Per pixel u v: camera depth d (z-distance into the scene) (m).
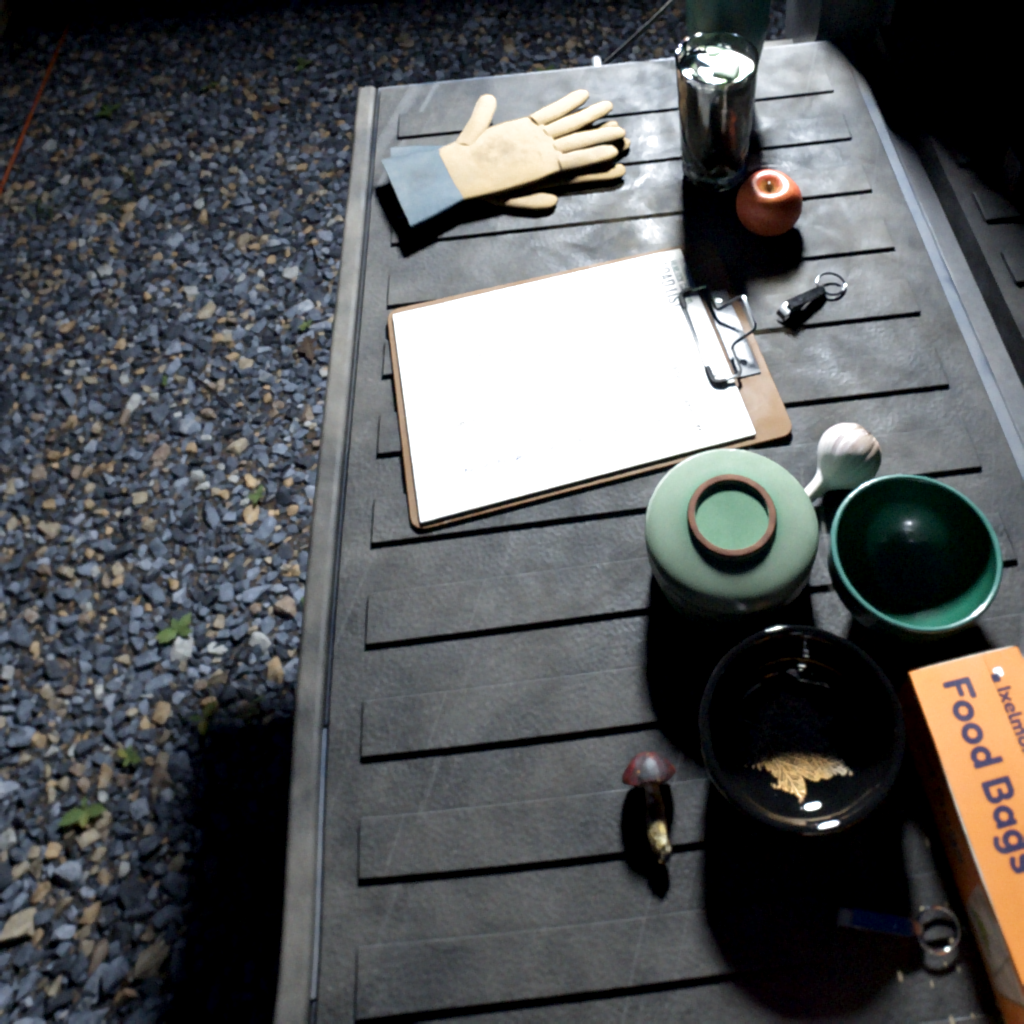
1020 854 0.559
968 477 0.799
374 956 0.590
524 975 0.582
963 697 0.622
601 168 1.034
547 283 0.938
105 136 2.366
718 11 0.968
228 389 1.875
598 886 0.619
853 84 1.126
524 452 0.819
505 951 0.591
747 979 0.579
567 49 2.524
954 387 0.856
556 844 0.633
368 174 1.067
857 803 0.619
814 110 1.100
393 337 0.907
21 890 1.324
